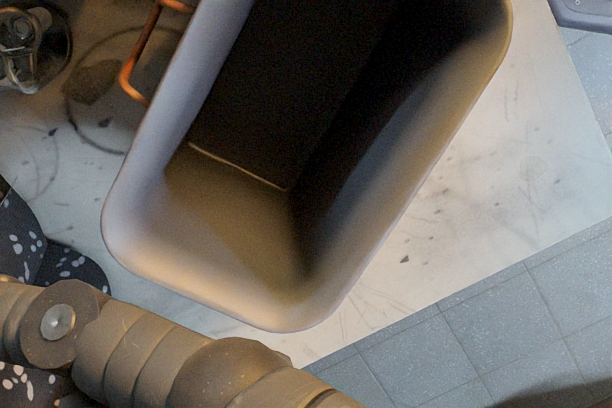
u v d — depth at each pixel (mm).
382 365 1545
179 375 111
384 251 519
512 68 466
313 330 545
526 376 1573
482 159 492
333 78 460
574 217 514
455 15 347
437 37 362
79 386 123
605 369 1574
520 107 478
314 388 105
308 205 437
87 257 501
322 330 546
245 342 114
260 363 110
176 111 337
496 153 491
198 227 399
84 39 448
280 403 101
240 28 379
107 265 515
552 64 466
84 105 465
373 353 1531
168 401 110
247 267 394
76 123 470
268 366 111
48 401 461
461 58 332
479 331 1518
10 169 482
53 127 471
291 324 378
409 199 348
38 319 127
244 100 464
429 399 1589
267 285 390
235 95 462
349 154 406
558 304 1498
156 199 395
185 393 108
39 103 464
